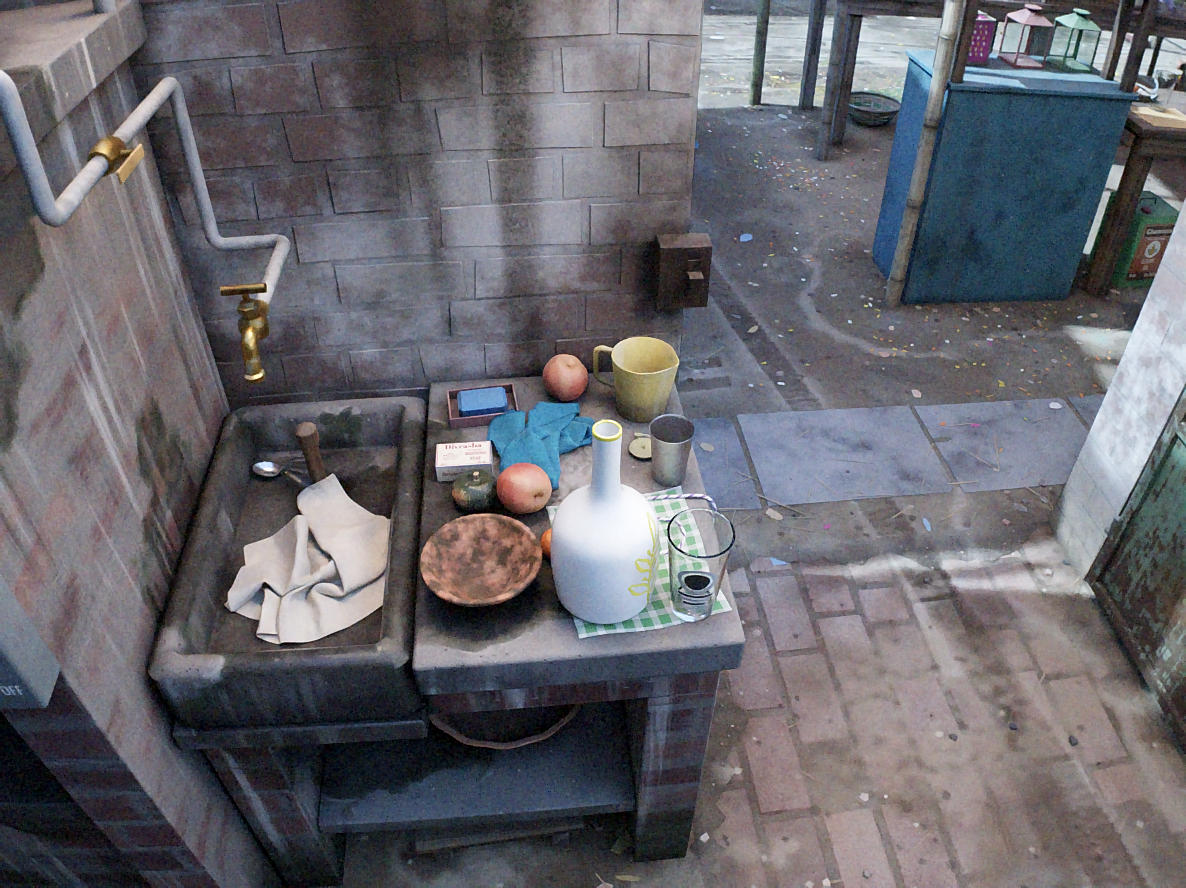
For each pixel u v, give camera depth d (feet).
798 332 10.537
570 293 5.094
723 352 10.197
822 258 11.942
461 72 4.192
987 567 7.740
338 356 5.185
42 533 3.041
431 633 3.941
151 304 4.177
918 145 9.678
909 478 8.591
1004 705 6.611
